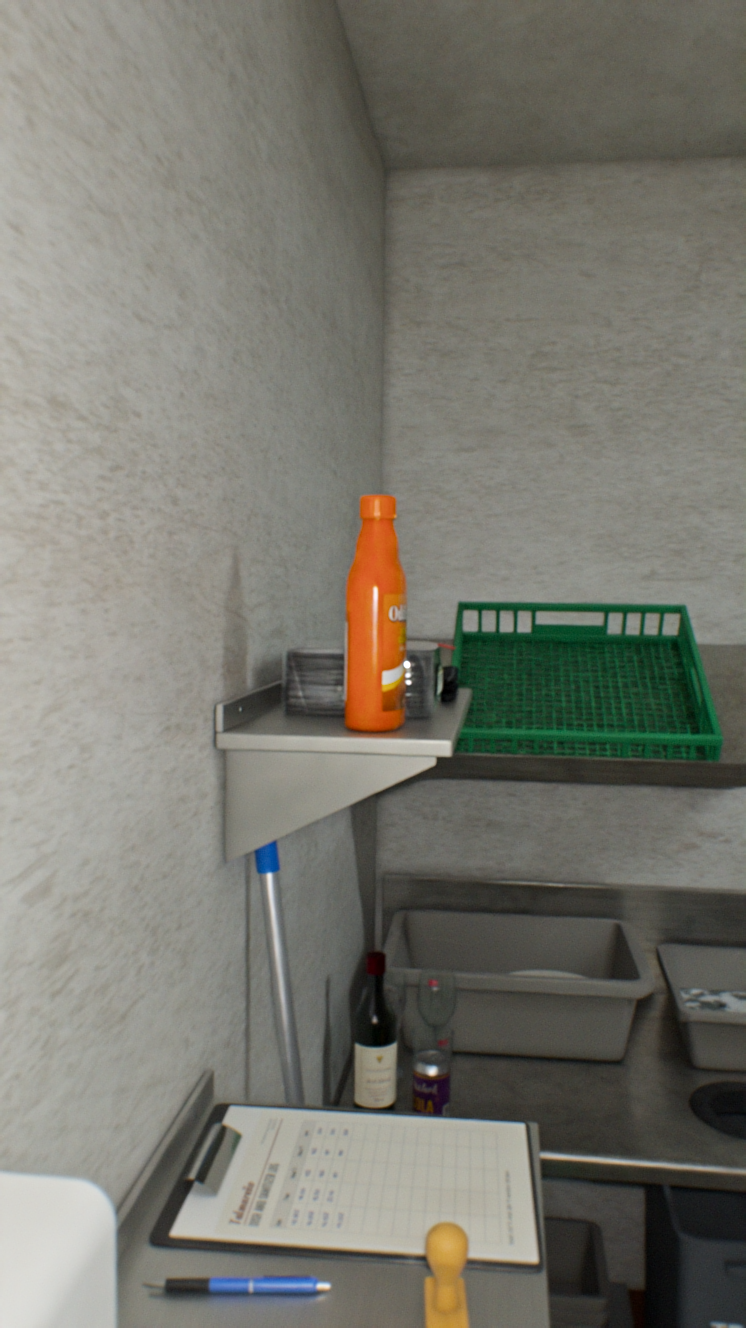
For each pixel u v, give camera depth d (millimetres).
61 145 681
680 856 2383
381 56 1845
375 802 2438
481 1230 845
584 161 2283
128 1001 842
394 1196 891
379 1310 756
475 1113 1827
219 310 1054
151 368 860
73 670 720
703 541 2321
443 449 2379
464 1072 1982
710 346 2287
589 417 2332
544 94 1978
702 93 1965
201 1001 1049
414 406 2380
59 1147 716
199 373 992
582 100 2000
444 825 2448
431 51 1826
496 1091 1909
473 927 2376
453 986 2009
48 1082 696
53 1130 705
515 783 2418
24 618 645
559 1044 2033
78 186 709
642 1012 2277
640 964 2074
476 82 1935
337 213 1731
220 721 1067
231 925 1159
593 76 1906
